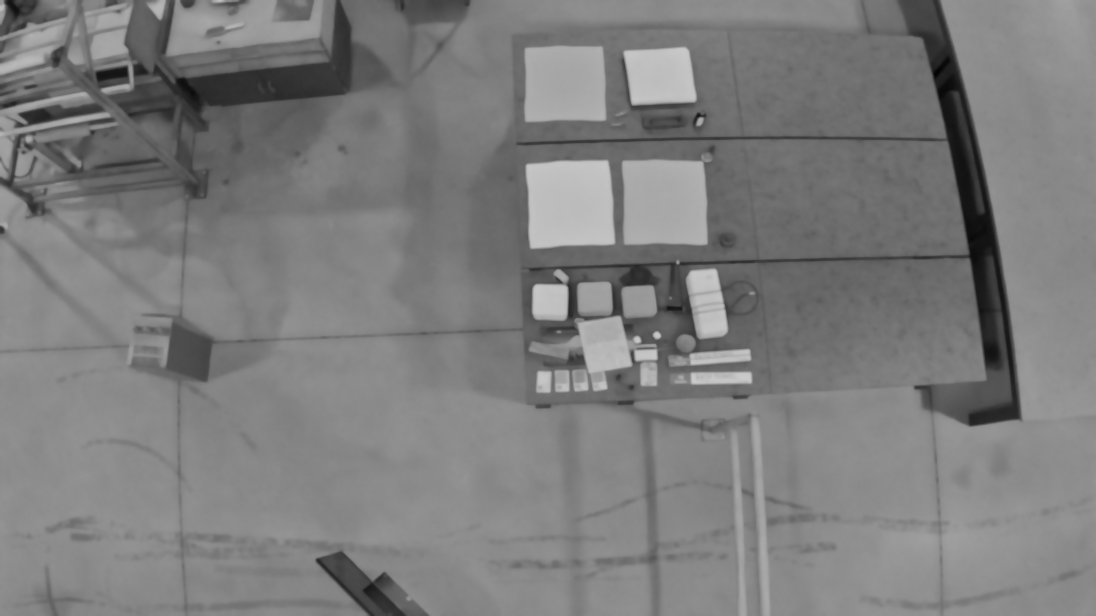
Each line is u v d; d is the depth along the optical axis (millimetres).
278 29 4694
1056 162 4700
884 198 4645
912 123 4735
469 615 4950
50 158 5150
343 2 5716
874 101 4759
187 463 5117
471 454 5131
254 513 5061
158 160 5499
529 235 4598
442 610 4956
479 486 5095
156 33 4664
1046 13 4916
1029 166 4692
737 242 4595
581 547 5027
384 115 5542
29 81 4546
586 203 4633
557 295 4398
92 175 5037
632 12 5686
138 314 5296
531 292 4545
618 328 4507
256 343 5259
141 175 5480
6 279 5349
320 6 4720
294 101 5569
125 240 5392
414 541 5034
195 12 4730
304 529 5044
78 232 5407
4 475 5088
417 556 5017
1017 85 4797
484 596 4972
